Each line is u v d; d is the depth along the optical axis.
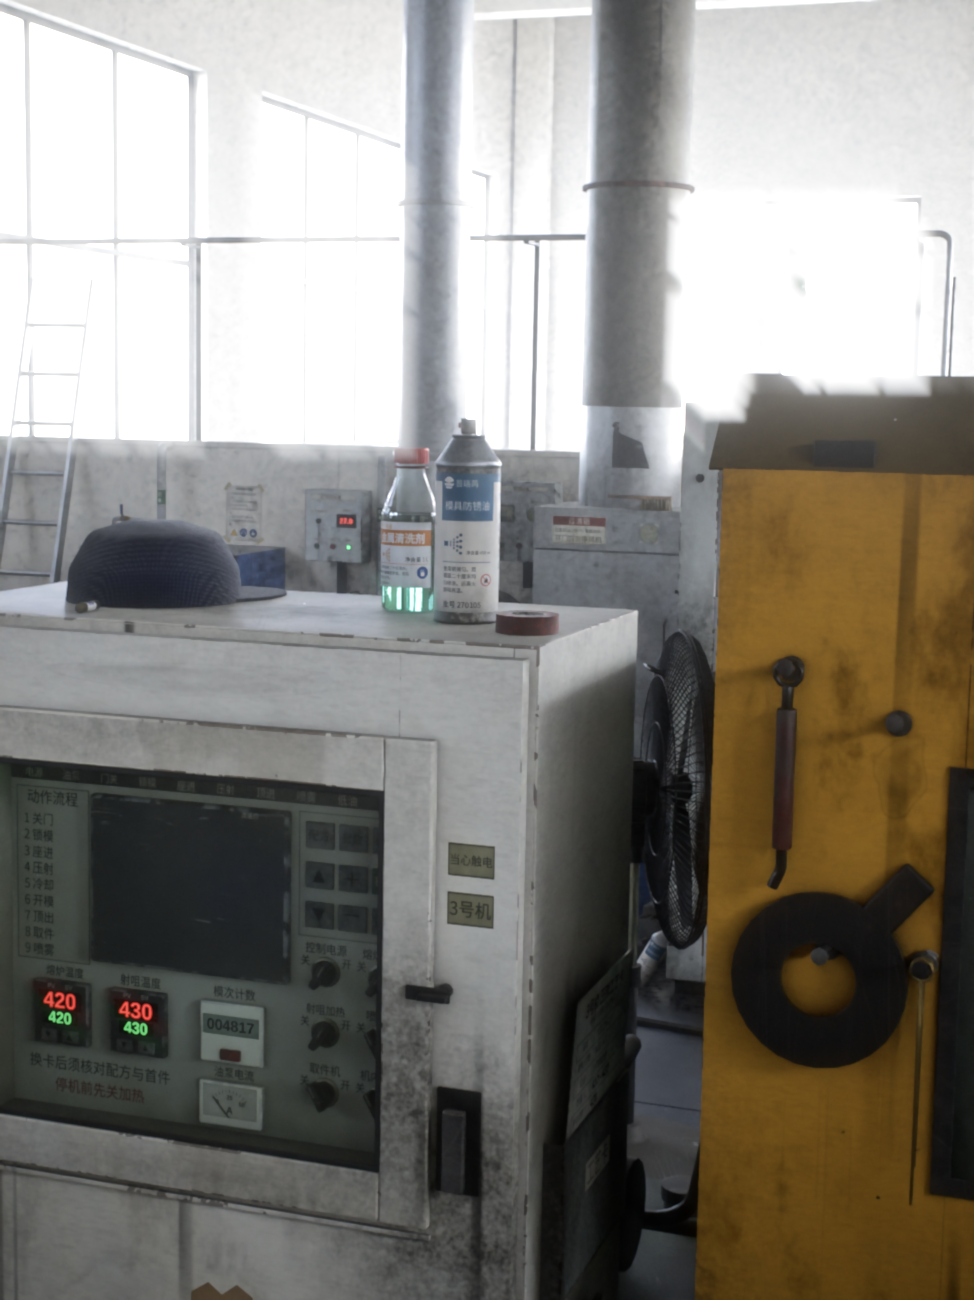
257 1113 1.951
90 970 2.008
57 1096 2.039
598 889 2.019
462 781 1.792
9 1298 2.025
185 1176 1.919
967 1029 1.721
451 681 1.785
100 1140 1.947
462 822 1.797
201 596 2.050
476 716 1.781
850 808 1.623
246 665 1.852
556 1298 1.894
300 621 1.936
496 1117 1.819
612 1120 2.042
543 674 1.791
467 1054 1.822
